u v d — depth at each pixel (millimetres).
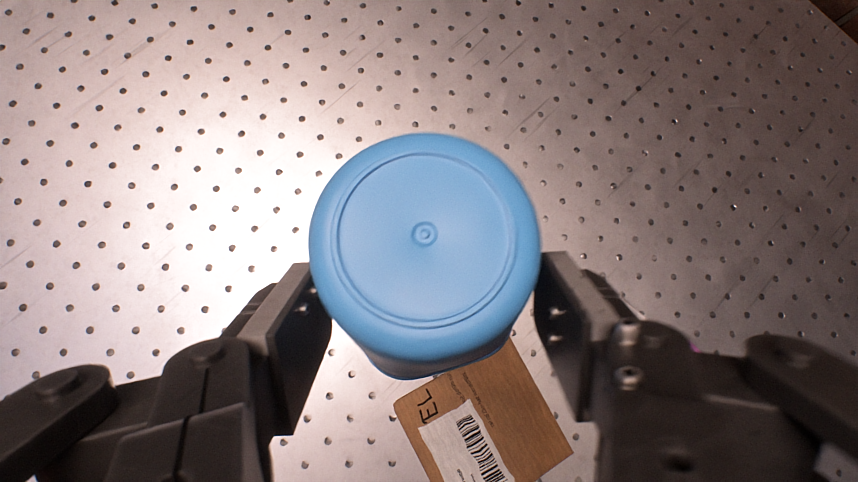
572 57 451
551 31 454
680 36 469
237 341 72
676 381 58
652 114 448
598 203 429
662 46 464
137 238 375
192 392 60
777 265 432
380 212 90
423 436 365
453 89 430
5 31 396
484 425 367
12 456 51
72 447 59
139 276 369
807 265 435
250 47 417
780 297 426
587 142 435
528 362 390
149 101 397
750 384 63
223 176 392
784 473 63
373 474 360
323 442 361
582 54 453
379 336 84
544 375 389
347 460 371
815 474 66
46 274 362
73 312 359
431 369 129
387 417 369
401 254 88
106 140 387
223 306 372
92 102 392
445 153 92
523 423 374
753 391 63
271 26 423
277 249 397
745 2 486
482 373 377
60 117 387
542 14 456
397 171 92
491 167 93
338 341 376
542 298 105
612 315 77
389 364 111
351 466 360
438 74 432
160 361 359
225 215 386
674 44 466
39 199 372
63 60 396
